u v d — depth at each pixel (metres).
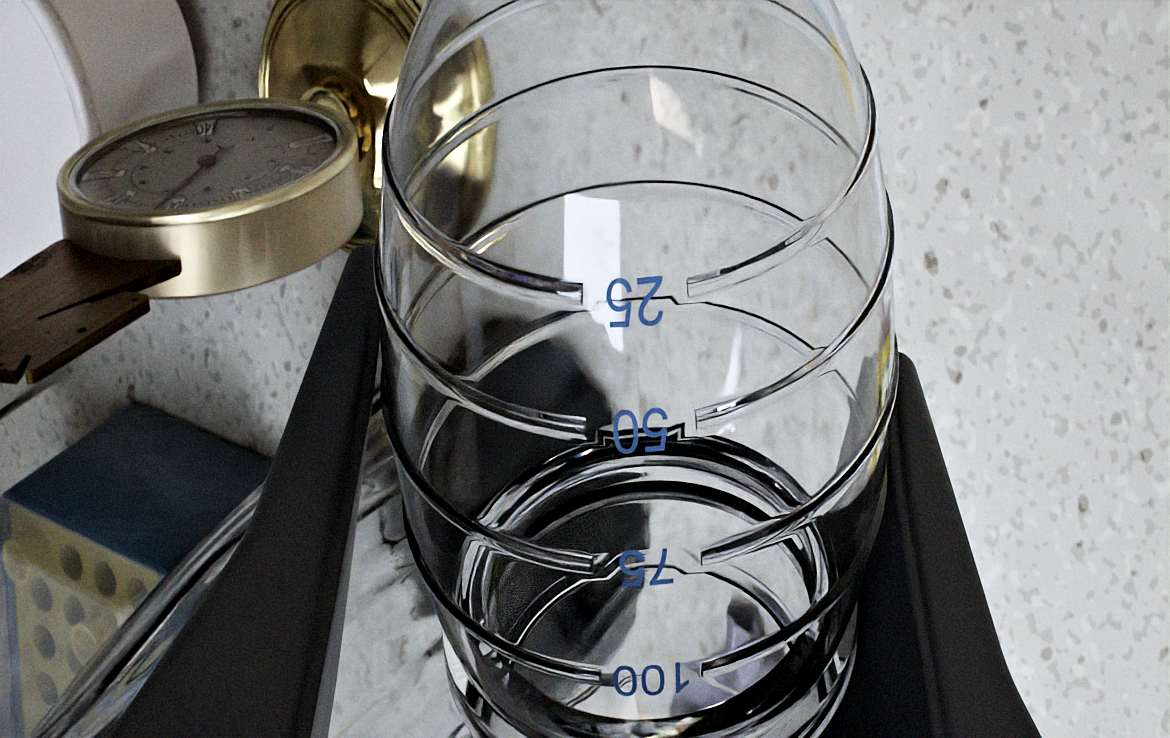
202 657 0.145
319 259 0.490
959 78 0.477
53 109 0.533
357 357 0.166
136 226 0.477
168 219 0.474
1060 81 0.464
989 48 0.471
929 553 0.164
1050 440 0.488
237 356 0.610
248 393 0.611
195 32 0.586
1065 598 0.496
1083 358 0.479
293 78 0.550
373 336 0.169
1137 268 0.466
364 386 0.165
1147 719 0.493
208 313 0.611
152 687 0.143
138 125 0.531
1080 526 0.490
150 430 0.620
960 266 0.488
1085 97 0.462
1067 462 0.487
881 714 0.166
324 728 0.167
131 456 0.608
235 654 0.146
